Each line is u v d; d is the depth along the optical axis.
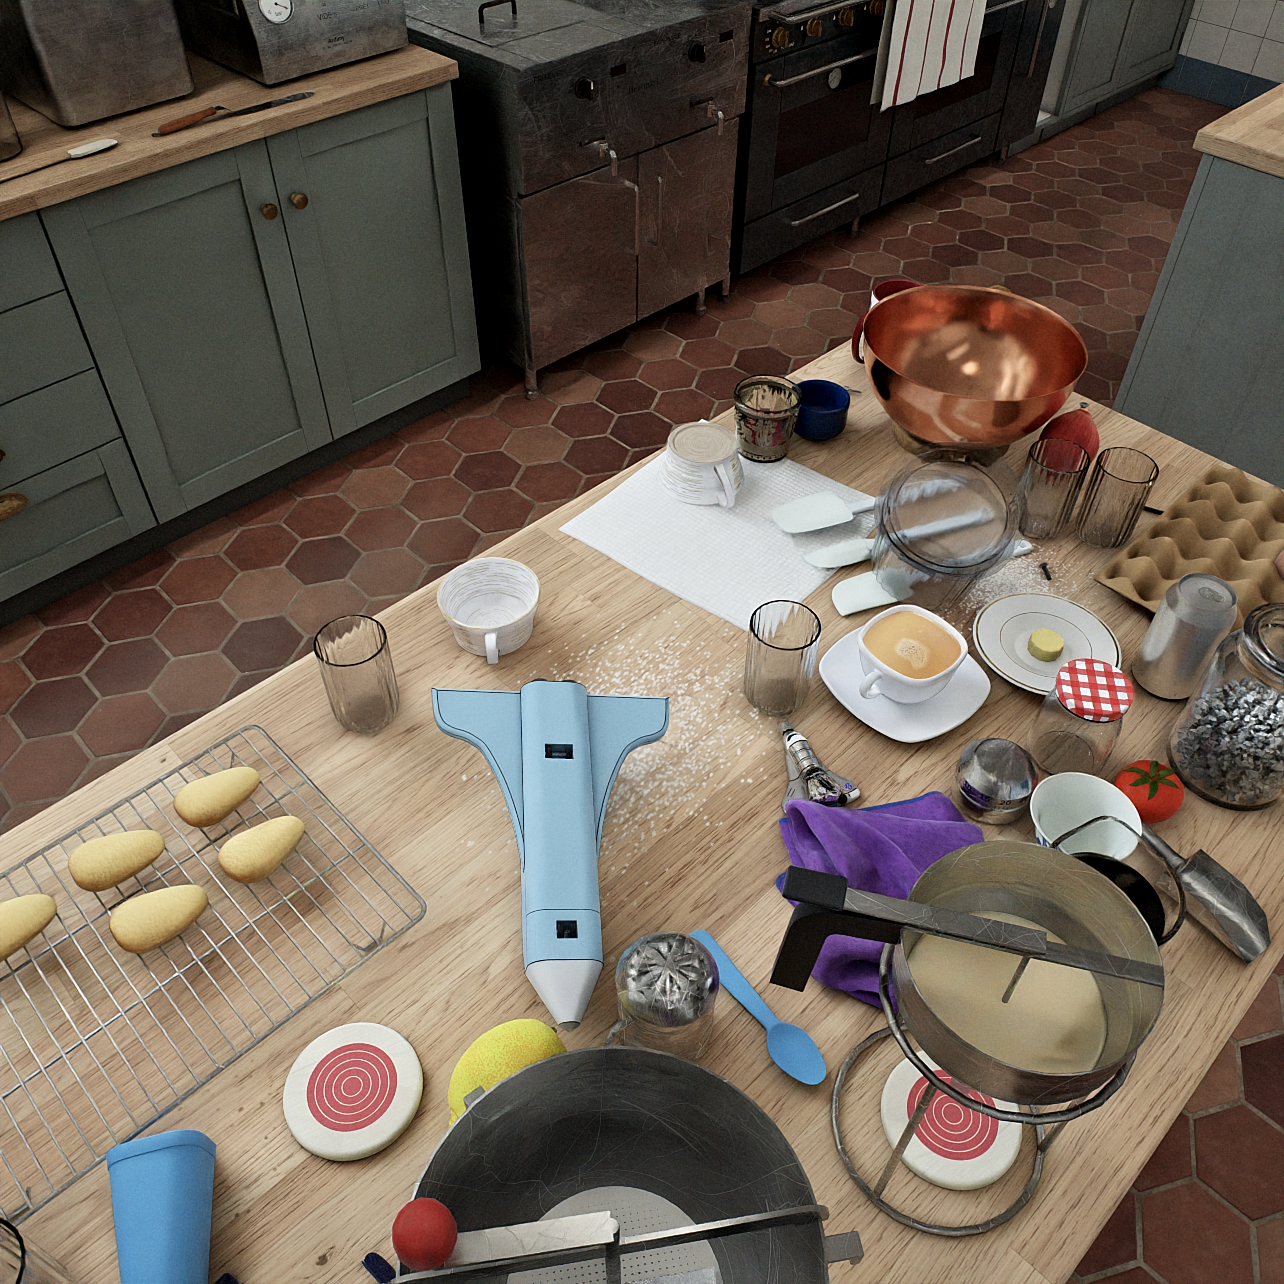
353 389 2.666
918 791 0.995
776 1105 0.795
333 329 2.523
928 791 0.995
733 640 1.127
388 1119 0.776
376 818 0.969
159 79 2.116
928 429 1.265
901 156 3.551
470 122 2.536
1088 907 0.653
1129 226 3.845
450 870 0.933
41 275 1.997
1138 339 2.457
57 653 2.340
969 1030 0.631
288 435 2.592
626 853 0.946
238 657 2.337
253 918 0.898
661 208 2.835
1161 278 2.347
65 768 2.123
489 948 0.882
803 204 3.312
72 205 1.971
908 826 0.943
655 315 3.359
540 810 0.883
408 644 1.119
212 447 2.467
